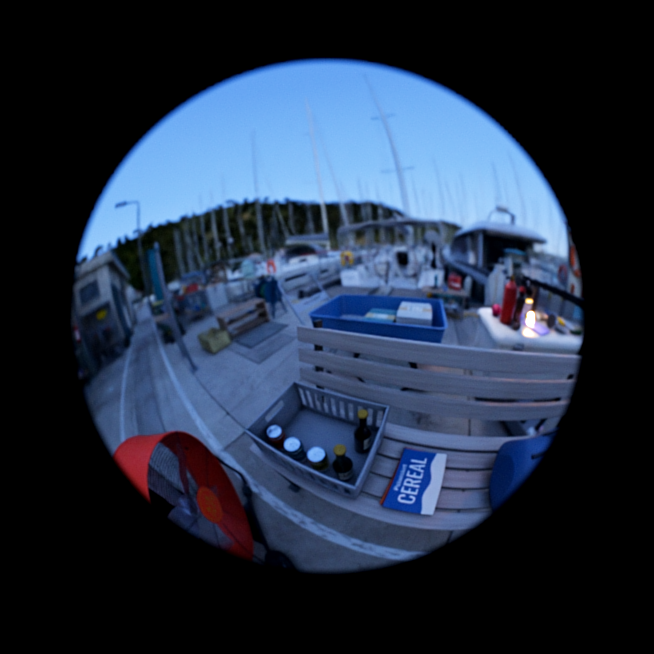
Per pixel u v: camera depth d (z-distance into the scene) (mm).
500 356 355
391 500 299
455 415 453
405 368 552
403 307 1339
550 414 185
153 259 1238
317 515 486
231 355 2166
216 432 1005
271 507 517
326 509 520
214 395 1419
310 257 9464
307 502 565
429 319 1081
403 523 214
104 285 1909
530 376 618
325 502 563
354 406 579
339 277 7186
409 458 429
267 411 555
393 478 378
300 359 795
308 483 407
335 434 597
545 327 597
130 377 1533
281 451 531
